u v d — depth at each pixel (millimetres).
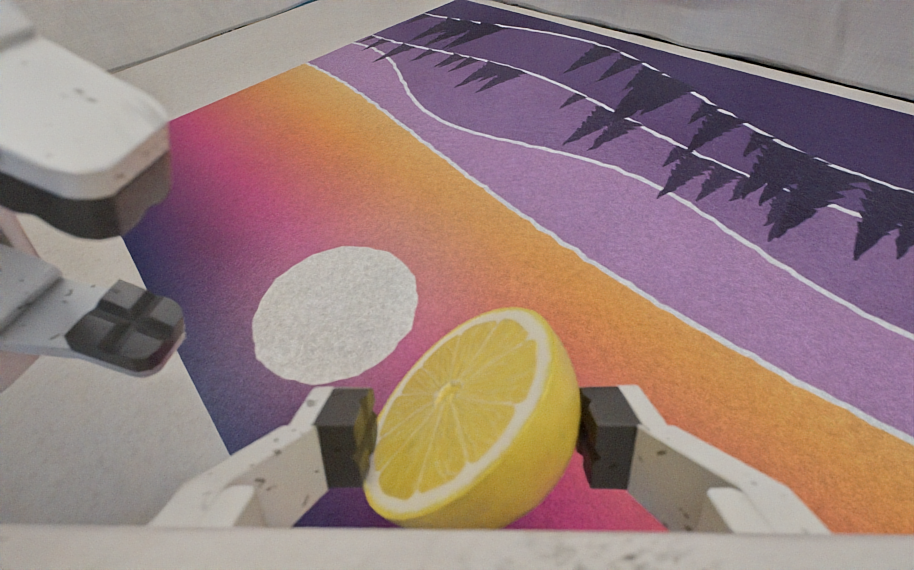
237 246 309
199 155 401
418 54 504
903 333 214
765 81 385
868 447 182
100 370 253
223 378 237
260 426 216
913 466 176
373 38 553
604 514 175
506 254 277
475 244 286
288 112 440
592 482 86
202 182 370
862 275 239
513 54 477
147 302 99
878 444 182
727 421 195
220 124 438
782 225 270
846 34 357
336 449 85
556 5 540
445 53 498
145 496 202
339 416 86
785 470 179
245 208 339
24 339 94
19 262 98
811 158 309
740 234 268
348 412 87
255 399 226
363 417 94
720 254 259
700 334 225
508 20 546
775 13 389
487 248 283
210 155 399
